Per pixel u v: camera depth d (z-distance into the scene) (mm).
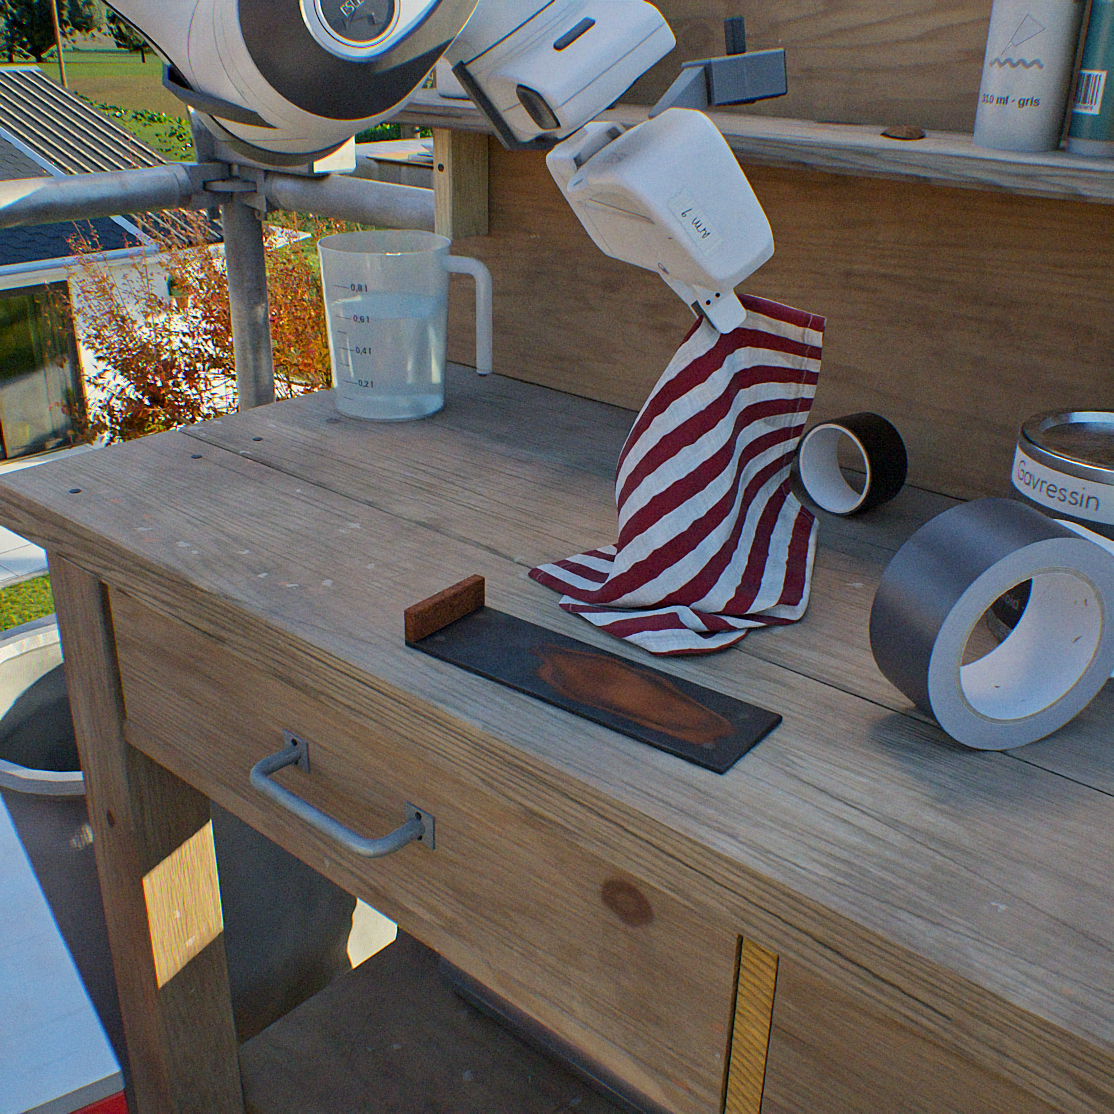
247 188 1447
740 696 633
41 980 680
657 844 544
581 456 960
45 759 1420
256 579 748
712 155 560
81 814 1156
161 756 891
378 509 853
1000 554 545
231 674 783
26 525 880
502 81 581
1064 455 631
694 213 563
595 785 561
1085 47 686
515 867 646
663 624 672
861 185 867
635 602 701
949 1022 467
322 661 678
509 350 1141
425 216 1272
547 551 794
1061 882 503
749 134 785
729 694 635
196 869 1015
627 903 596
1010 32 692
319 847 776
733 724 601
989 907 489
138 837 960
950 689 565
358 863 750
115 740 923
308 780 760
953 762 582
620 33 543
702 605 694
